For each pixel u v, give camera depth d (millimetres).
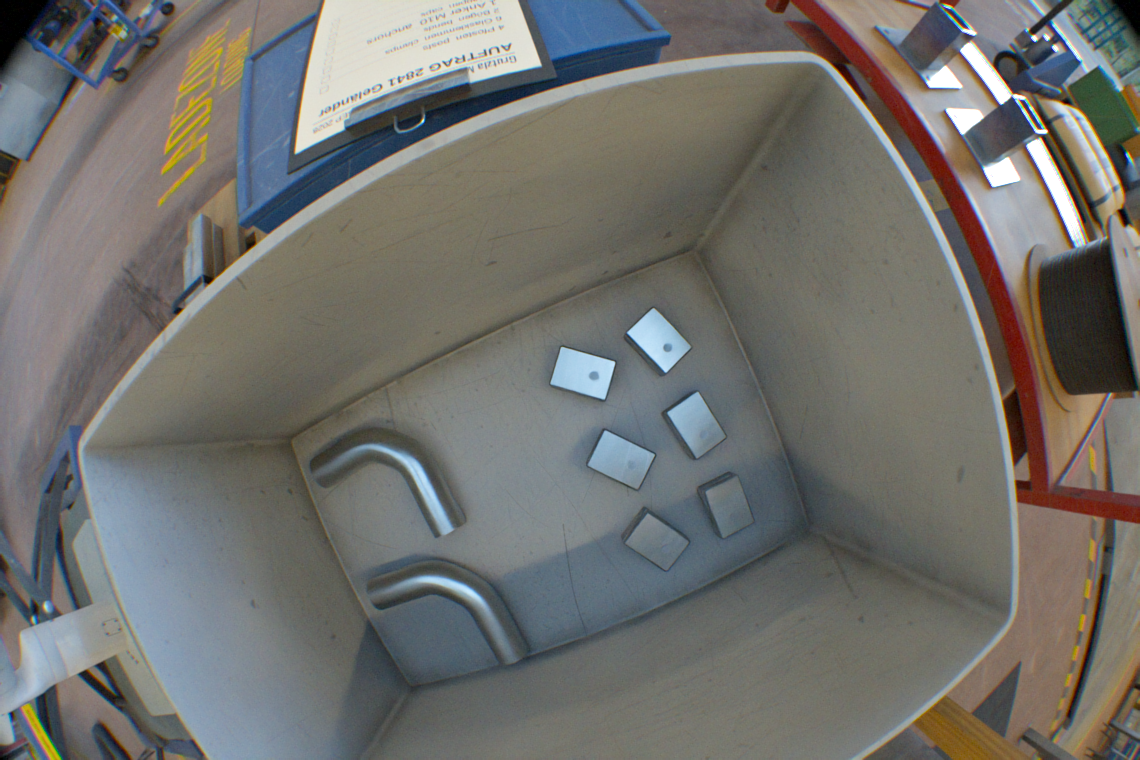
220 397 236
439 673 444
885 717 150
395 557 447
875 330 225
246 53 624
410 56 228
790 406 393
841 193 195
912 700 148
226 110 619
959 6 638
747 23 620
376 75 228
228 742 162
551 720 301
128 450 192
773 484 448
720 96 169
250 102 241
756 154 249
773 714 208
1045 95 489
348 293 221
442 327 361
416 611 446
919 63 337
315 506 446
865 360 248
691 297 451
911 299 181
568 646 434
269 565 323
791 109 189
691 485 448
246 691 212
